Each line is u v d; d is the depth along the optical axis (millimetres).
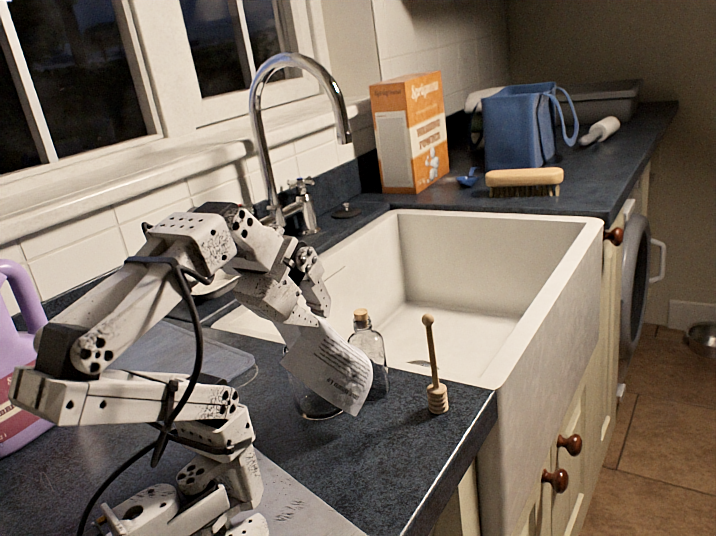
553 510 1027
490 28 2041
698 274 2165
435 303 1308
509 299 1198
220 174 1041
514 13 2159
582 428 1207
